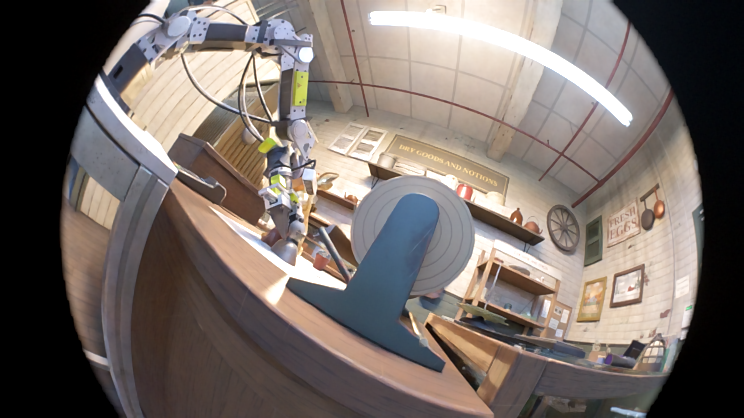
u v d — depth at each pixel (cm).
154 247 19.8
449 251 22.1
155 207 9.8
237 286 12.8
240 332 13.4
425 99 245.1
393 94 261.7
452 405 8.8
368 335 17.1
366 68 232.9
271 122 40.1
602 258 142.5
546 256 194.5
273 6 138.9
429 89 226.1
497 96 182.8
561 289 177.1
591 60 61.9
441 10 112.9
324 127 304.0
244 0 63.8
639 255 76.2
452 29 96.3
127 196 6.5
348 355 11.1
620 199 122.7
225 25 13.8
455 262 21.6
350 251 31.3
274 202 36.4
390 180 26.1
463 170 244.4
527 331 165.9
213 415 10.3
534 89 127.1
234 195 61.6
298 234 40.3
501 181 233.4
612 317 92.0
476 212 211.4
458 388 12.1
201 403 10.8
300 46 29.6
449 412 8.5
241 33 17.7
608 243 136.0
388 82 243.8
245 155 62.6
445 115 254.5
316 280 38.1
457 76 187.8
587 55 61.3
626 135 84.8
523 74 121.1
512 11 78.1
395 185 25.8
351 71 247.1
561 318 163.4
